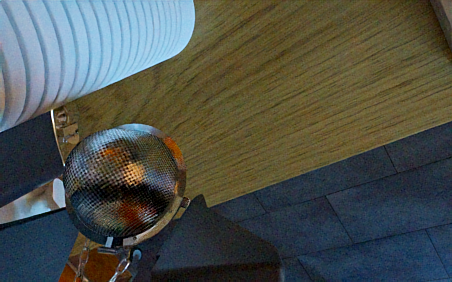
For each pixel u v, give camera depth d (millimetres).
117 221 97
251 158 218
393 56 161
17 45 75
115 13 111
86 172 89
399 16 152
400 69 163
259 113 200
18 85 79
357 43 163
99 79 116
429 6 146
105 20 106
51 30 84
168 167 108
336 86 177
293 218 1369
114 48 114
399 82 166
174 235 61
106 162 90
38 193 298
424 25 150
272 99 192
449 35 142
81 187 89
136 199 95
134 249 1789
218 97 203
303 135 198
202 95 206
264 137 207
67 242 114
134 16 122
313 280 1516
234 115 206
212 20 180
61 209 114
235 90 197
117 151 92
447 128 997
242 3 171
